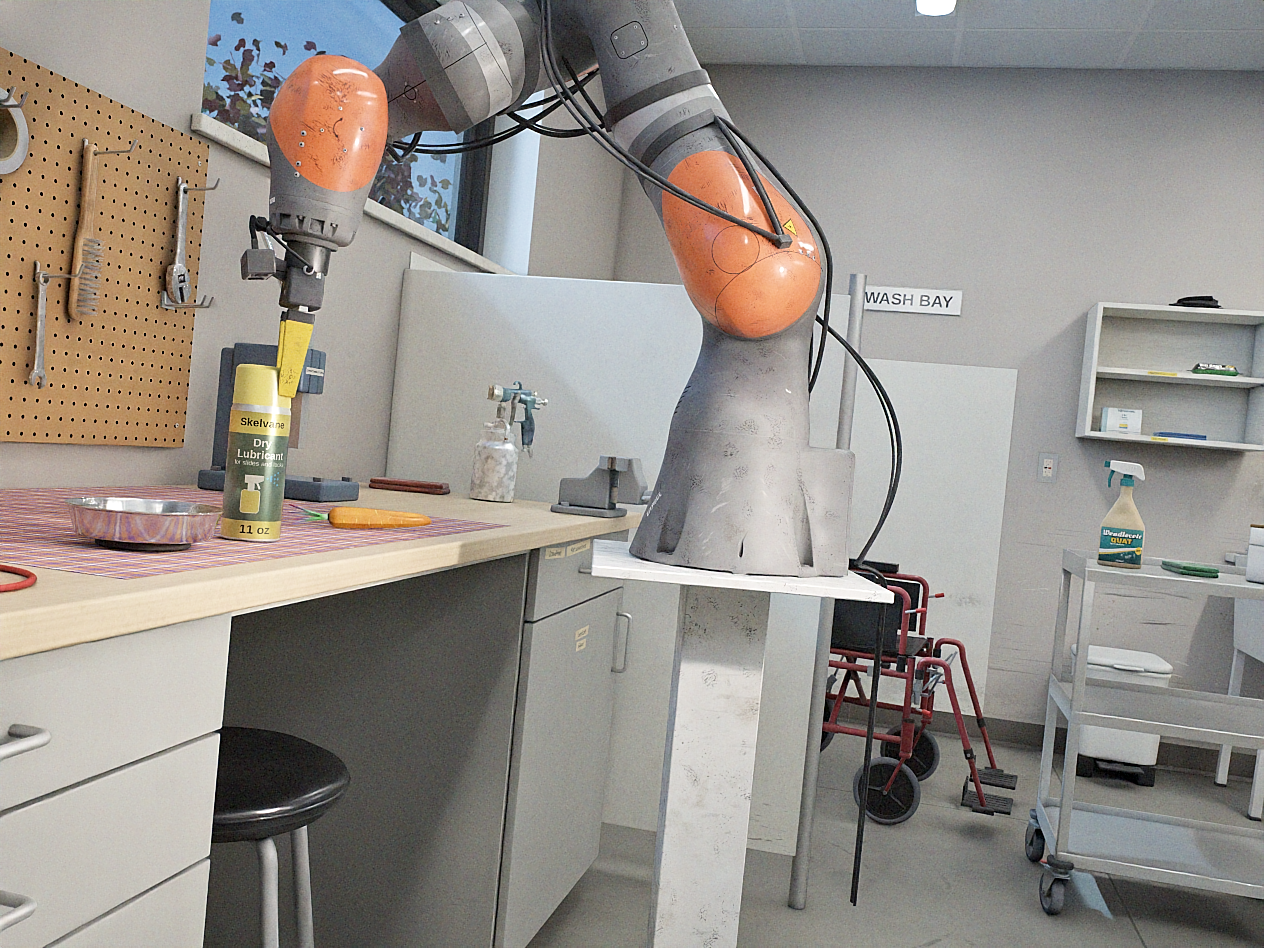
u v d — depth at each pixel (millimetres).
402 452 2866
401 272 2857
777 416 1293
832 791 3596
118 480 1901
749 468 1276
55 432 1717
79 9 1712
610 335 2737
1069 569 2930
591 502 2301
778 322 1293
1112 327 4351
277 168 1241
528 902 2059
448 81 1289
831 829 3220
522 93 1362
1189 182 4295
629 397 2725
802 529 1308
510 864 1936
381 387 2811
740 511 1265
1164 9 3789
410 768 1967
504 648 1926
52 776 831
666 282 4778
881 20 4108
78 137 1704
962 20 4035
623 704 2727
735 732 1323
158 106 1907
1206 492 4279
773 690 2641
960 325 4493
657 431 2709
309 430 2493
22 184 1607
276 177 1244
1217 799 3941
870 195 4578
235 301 2176
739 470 1275
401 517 1545
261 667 2037
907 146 4543
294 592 1095
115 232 1801
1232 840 2929
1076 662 2696
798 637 2628
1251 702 2972
